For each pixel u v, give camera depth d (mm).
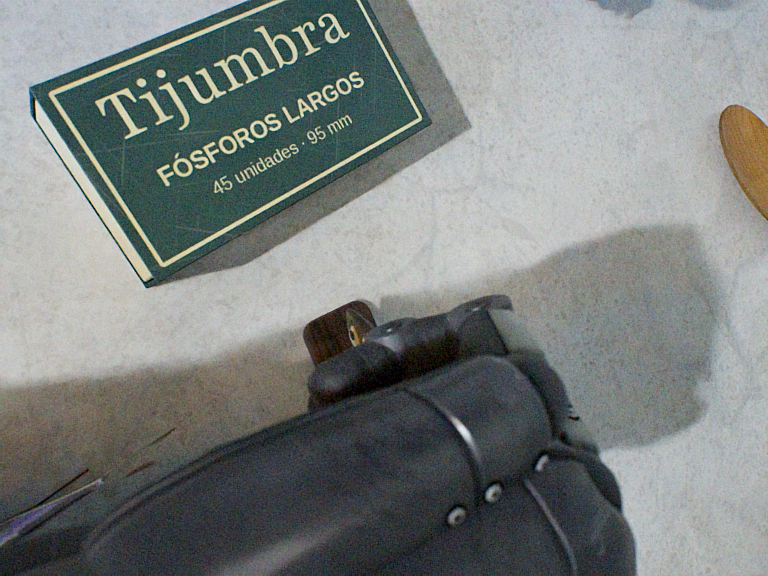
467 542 87
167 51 198
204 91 202
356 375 136
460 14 278
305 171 215
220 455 83
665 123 331
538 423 93
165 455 212
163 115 196
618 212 311
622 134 316
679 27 340
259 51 211
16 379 195
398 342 141
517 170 286
